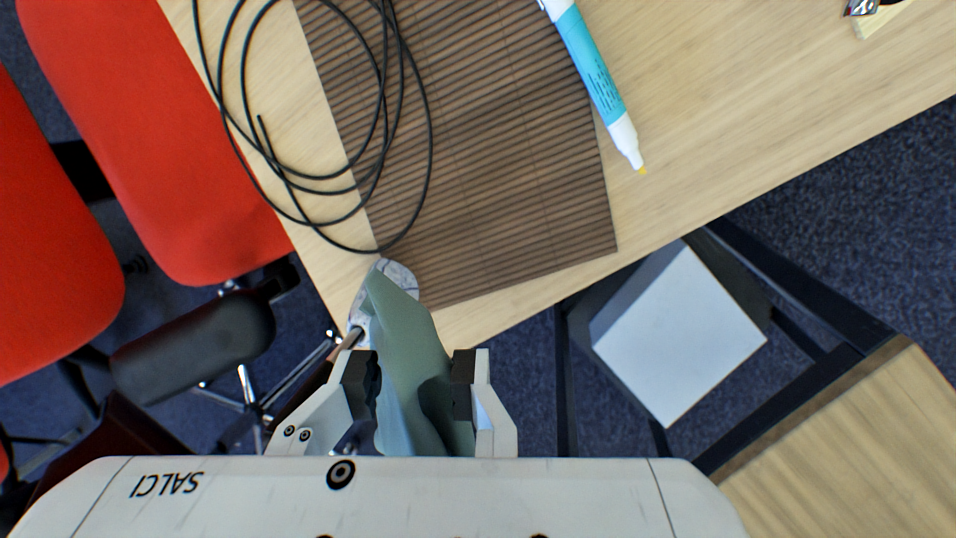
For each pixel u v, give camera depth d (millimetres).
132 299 1419
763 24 280
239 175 600
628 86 305
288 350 1371
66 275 565
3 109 559
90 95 607
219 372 465
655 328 861
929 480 330
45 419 1691
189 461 115
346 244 387
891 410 318
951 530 339
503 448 121
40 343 522
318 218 384
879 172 922
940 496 332
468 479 106
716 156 309
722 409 1162
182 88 577
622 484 103
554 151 325
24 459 1796
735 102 296
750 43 284
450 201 352
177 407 1546
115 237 1349
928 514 339
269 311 458
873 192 935
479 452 120
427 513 100
